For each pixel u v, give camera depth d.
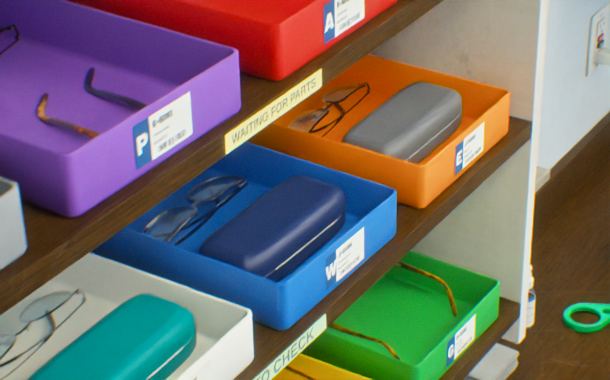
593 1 2.490
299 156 1.485
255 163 1.456
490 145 1.525
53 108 1.102
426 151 1.496
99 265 1.282
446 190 1.461
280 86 1.134
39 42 1.198
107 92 1.110
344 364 1.583
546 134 2.473
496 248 1.689
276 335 1.257
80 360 1.156
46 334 1.260
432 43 1.610
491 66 1.580
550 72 2.412
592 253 2.442
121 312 1.211
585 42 2.511
